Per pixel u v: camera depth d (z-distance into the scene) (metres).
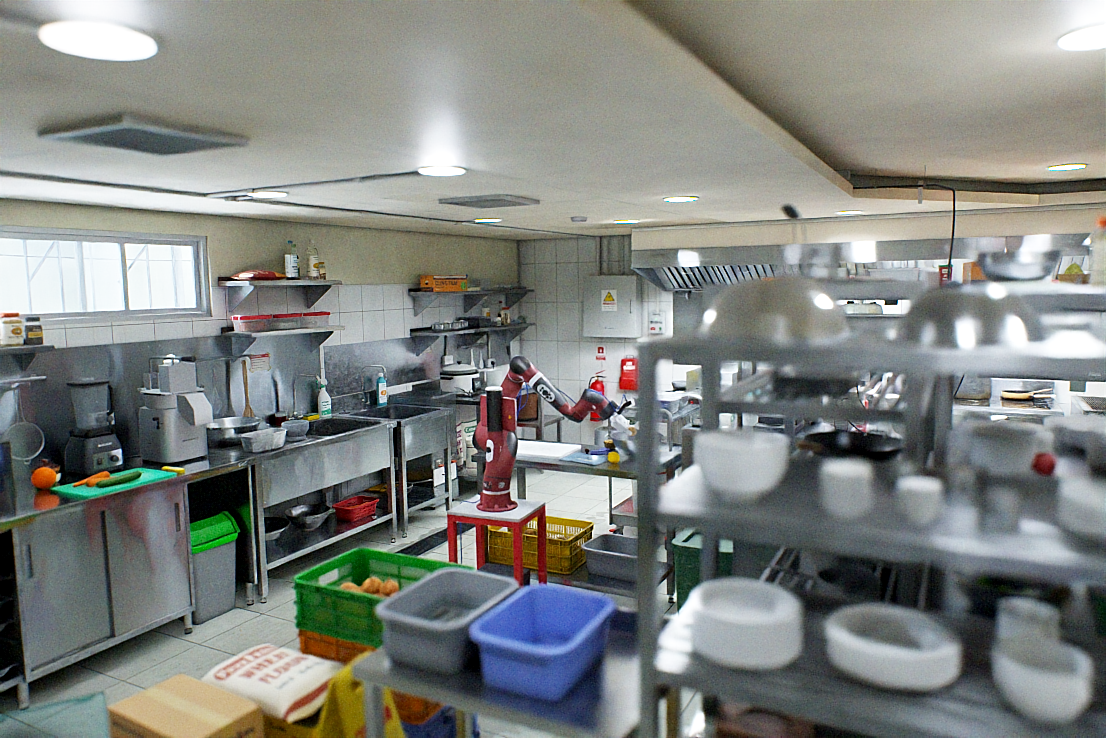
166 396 4.096
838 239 5.747
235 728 2.354
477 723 3.059
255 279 4.813
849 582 2.685
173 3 1.242
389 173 3.150
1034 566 1.348
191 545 4.057
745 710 2.059
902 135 3.317
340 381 5.815
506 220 5.558
